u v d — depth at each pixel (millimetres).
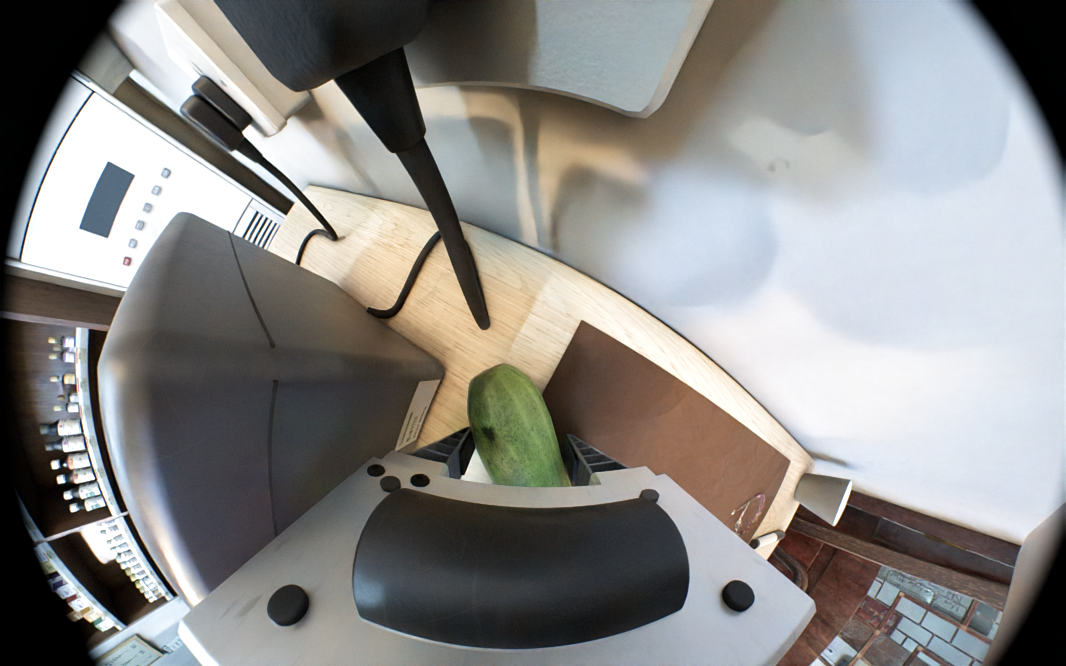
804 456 155
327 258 137
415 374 93
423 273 142
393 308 132
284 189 204
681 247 78
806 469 154
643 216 75
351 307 99
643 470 73
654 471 139
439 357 138
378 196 147
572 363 142
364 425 60
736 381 157
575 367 142
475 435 97
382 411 72
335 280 136
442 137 63
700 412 145
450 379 137
